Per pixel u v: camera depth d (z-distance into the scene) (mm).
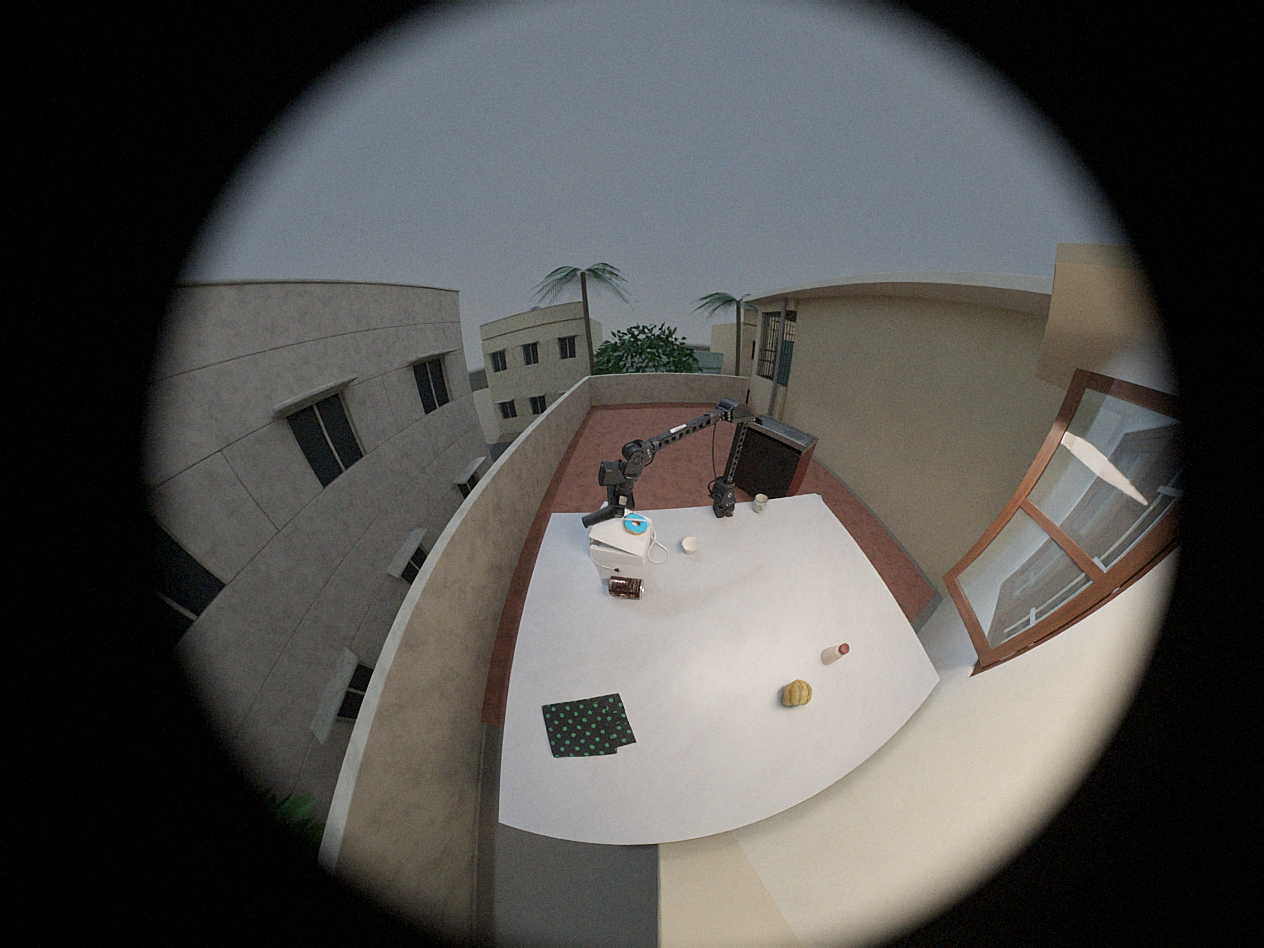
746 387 5759
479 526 1199
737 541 924
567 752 216
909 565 1338
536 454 2319
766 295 3487
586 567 797
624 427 4267
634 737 289
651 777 185
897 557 1482
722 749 250
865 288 1424
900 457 1726
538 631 540
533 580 710
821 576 716
